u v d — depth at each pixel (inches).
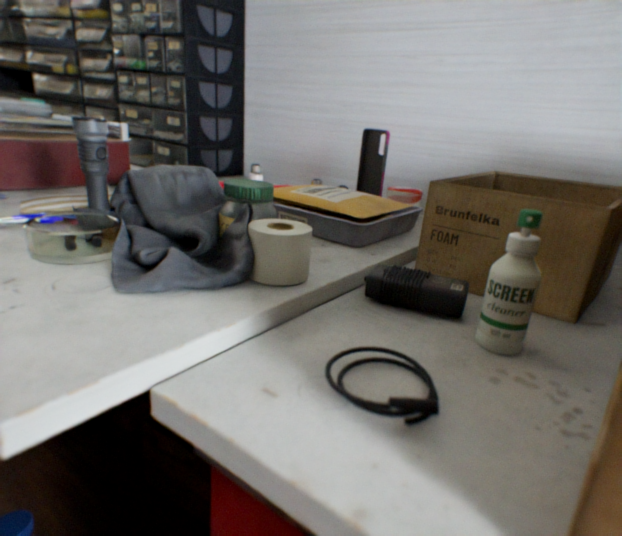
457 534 9.66
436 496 10.52
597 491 8.22
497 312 16.66
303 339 16.89
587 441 12.91
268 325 17.60
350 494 10.34
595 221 18.96
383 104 37.46
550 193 27.96
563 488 11.17
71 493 45.04
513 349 16.99
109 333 14.66
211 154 50.71
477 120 33.48
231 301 17.70
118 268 19.49
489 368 16.13
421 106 35.65
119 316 15.80
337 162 41.35
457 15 32.75
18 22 59.01
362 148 36.44
